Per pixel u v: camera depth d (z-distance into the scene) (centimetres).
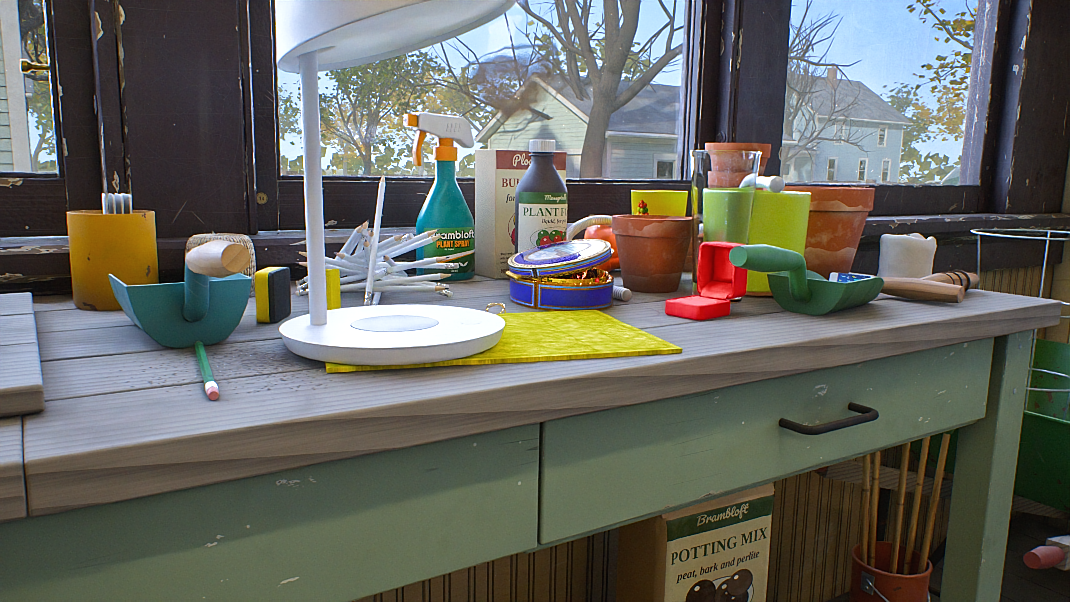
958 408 96.7
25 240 92.6
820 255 112.5
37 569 44.4
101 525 45.9
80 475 42.2
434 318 69.8
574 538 68.6
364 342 60.0
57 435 44.6
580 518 65.9
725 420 73.9
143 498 46.9
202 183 100.3
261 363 61.4
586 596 147.6
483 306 88.9
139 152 95.9
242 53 101.0
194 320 65.3
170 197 98.6
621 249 101.7
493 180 109.0
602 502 67.0
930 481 174.3
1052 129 215.6
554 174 101.0
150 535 47.5
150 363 61.1
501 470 60.8
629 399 62.9
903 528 204.6
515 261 92.2
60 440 43.8
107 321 76.8
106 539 46.1
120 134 94.9
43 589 44.7
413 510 57.1
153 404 50.6
